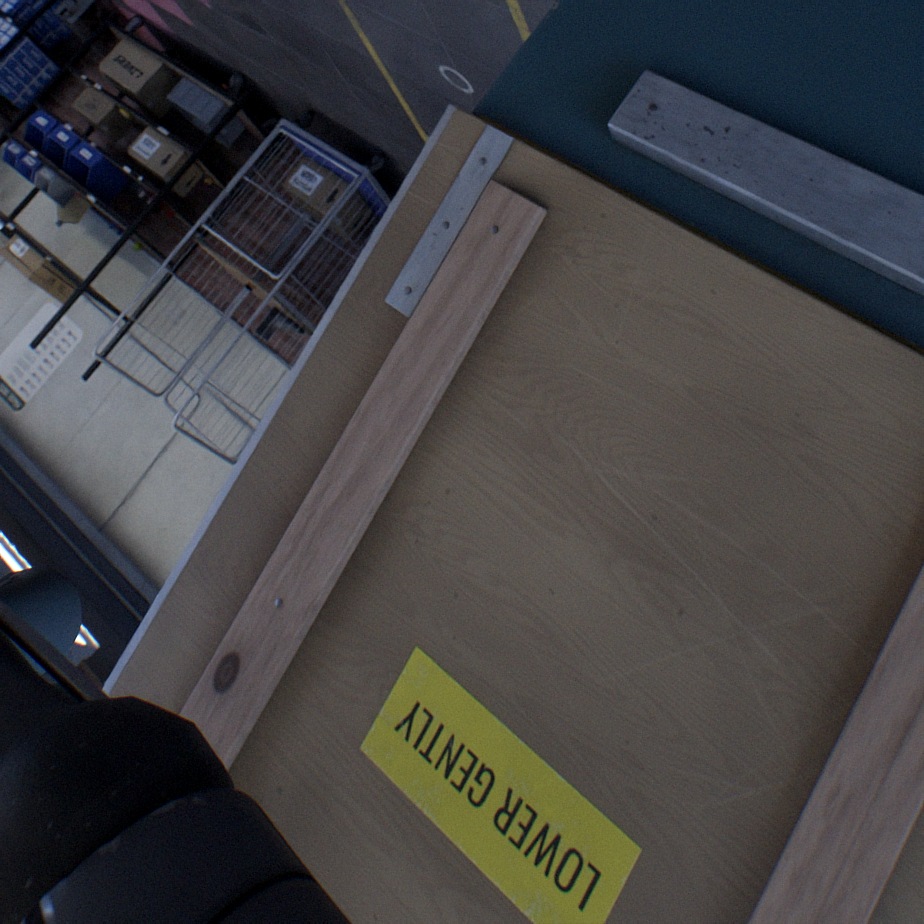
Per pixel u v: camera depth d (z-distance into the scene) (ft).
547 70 3.807
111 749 0.340
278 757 3.132
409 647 3.101
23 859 0.320
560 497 3.089
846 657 2.675
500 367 3.303
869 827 2.486
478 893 2.802
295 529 3.308
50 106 26.632
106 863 0.310
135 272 23.806
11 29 25.219
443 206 3.575
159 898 0.300
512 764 2.881
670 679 2.810
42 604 0.600
